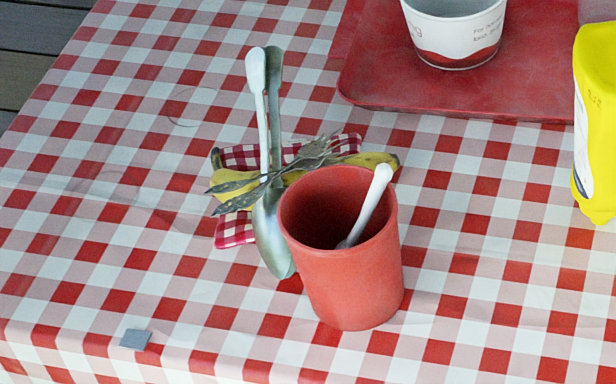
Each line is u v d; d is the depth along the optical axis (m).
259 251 0.865
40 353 0.851
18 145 0.972
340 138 0.947
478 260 0.871
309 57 1.038
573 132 0.961
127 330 0.834
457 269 0.866
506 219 0.898
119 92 1.013
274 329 0.833
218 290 0.860
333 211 0.818
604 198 0.801
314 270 0.756
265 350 0.821
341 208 0.818
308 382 0.803
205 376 0.825
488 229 0.892
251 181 0.846
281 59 0.872
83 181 0.941
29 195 0.932
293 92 1.007
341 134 0.952
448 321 0.833
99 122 0.988
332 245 0.847
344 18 1.034
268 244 0.851
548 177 0.927
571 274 0.859
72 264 0.881
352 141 0.945
